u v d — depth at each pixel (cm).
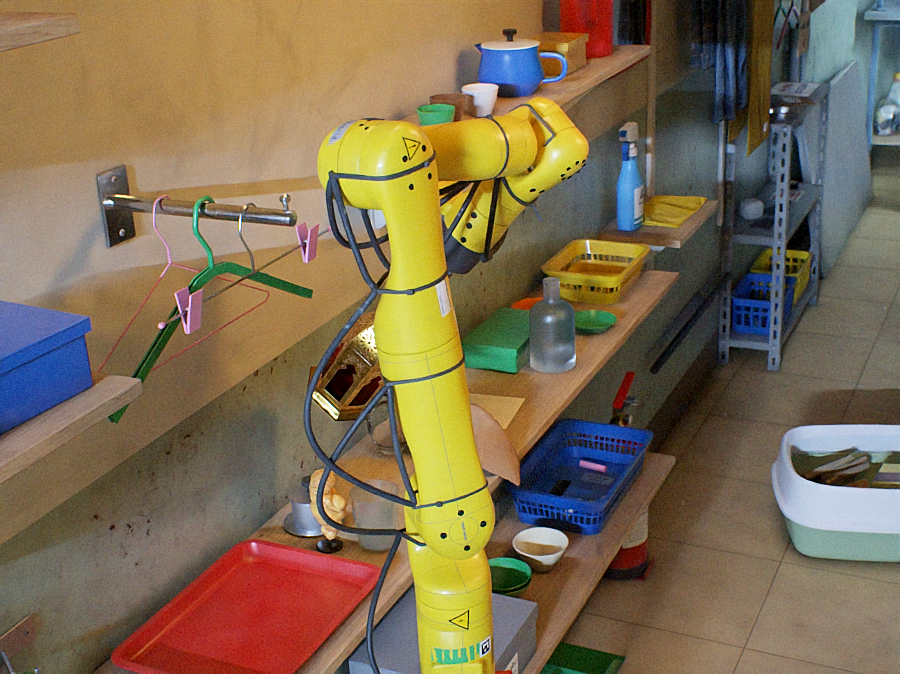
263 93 179.4
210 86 168.2
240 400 183.4
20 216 140.2
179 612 170.5
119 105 152.6
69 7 143.2
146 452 165.2
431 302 135.0
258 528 191.8
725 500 364.2
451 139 141.9
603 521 274.1
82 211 149.0
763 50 387.7
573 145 153.0
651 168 347.9
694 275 409.5
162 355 165.8
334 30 194.5
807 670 291.2
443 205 163.6
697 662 296.0
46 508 149.5
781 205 459.4
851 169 586.7
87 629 158.8
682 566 333.7
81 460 154.0
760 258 486.6
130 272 158.1
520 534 265.0
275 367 190.7
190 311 137.4
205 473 177.7
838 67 608.5
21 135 138.9
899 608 311.7
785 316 457.8
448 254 164.1
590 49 260.5
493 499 276.1
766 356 457.4
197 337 172.2
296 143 188.7
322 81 193.1
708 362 441.1
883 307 495.5
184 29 162.0
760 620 309.9
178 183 164.6
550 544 265.6
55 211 145.0
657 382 384.7
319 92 192.7
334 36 194.7
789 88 462.9
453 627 151.5
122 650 161.2
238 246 178.4
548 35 251.6
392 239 131.0
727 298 443.2
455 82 234.6
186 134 164.9
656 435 390.9
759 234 432.6
